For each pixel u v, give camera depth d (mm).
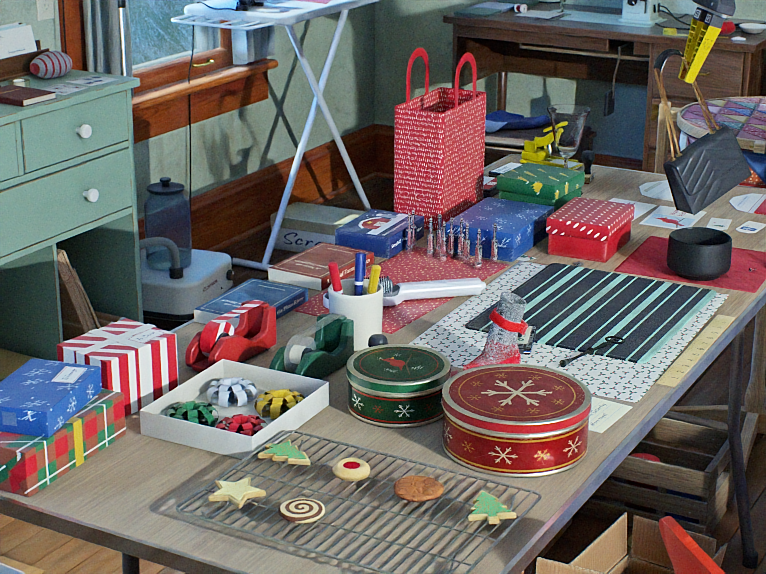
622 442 1922
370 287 2187
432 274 2551
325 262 2541
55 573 3020
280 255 4976
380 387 1944
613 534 2795
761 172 3211
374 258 2632
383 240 2622
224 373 2099
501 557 1643
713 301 2431
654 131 4810
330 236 4930
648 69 5194
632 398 2057
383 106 5859
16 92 3573
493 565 1627
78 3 4203
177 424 1903
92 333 2033
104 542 1697
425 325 2320
